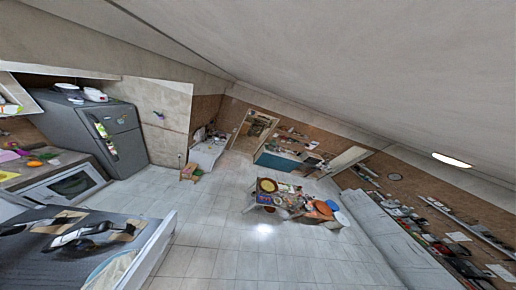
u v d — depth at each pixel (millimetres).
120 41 477
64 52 364
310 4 110
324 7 108
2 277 742
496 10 68
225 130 3542
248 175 3303
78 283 808
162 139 2032
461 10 74
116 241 1032
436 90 169
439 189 2512
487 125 216
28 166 1169
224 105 2990
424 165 2845
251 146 5039
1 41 276
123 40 476
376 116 566
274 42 213
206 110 2213
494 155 430
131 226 1093
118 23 419
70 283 799
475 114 193
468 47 94
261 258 1747
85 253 924
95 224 834
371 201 3025
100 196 1745
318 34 147
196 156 2409
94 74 1142
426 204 2575
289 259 1857
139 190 1999
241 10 158
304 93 735
